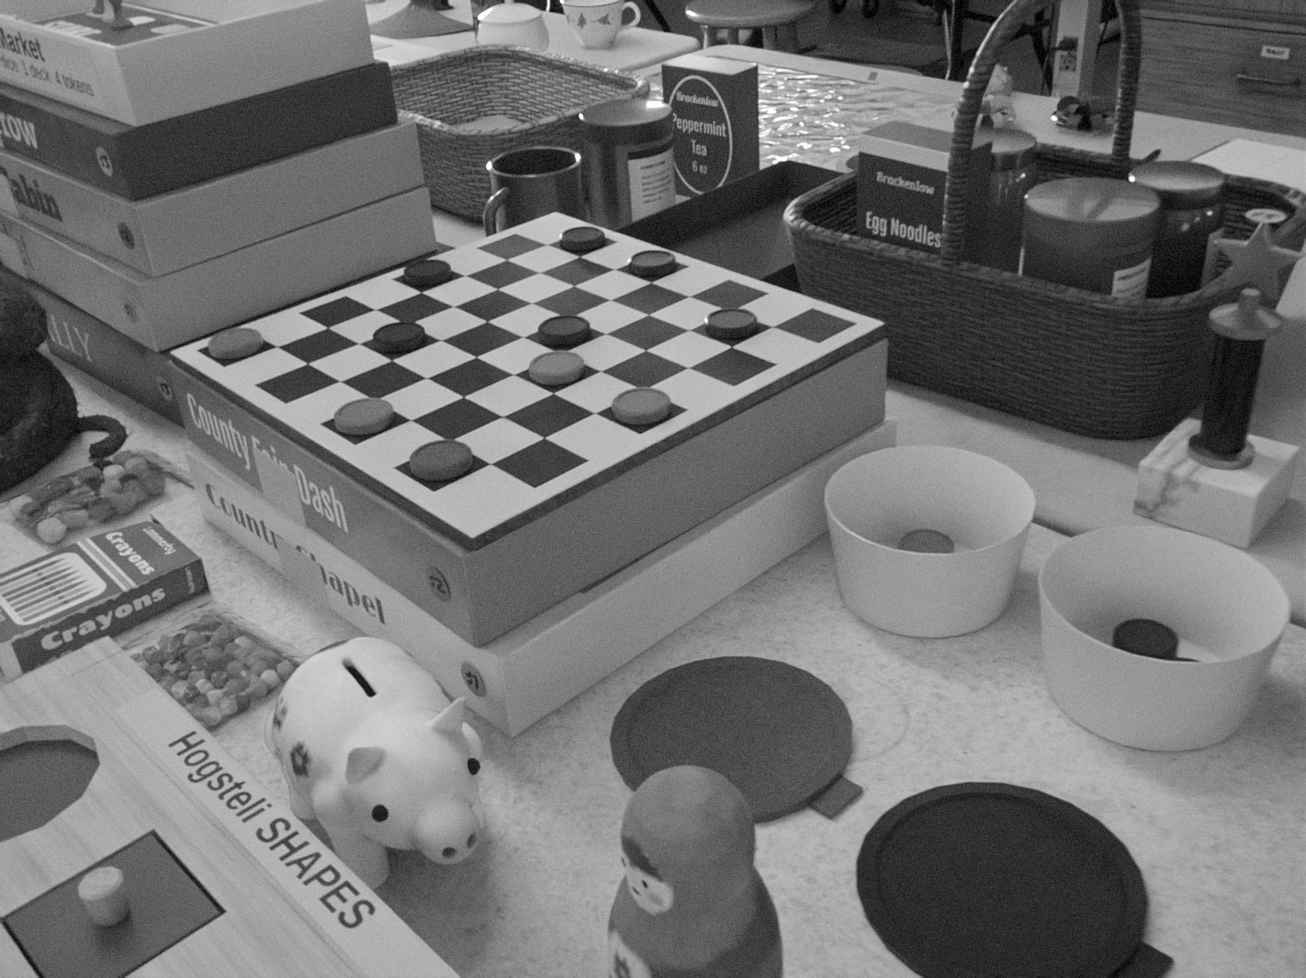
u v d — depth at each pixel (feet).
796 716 2.159
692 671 2.273
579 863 1.936
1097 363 2.737
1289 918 1.790
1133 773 2.027
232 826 1.565
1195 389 2.848
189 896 1.480
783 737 2.118
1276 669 2.210
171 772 1.650
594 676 2.262
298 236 3.194
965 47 15.092
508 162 3.826
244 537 2.672
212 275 3.073
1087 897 1.818
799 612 2.411
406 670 1.929
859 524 2.523
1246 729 2.095
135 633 2.475
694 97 4.118
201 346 2.637
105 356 3.289
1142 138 4.532
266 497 2.536
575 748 2.142
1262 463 2.528
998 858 1.889
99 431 3.164
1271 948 1.751
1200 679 1.952
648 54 5.904
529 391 2.394
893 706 2.183
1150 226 2.757
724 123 4.087
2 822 1.632
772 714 2.168
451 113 4.864
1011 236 3.316
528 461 2.181
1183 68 8.896
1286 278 3.023
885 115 4.935
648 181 3.912
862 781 2.043
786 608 2.423
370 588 2.326
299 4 3.346
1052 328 2.758
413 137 3.347
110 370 3.305
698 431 2.277
